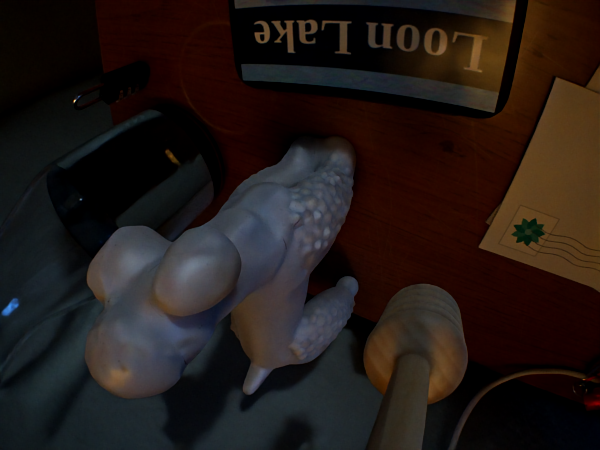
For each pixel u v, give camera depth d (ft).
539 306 0.585
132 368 0.221
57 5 1.747
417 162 0.541
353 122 0.551
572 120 0.362
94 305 0.899
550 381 0.696
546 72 0.353
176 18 0.560
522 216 0.490
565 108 0.359
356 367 0.879
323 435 0.728
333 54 0.440
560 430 0.728
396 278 0.730
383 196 0.616
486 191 0.509
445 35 0.355
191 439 0.678
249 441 0.697
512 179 0.473
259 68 0.506
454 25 0.342
